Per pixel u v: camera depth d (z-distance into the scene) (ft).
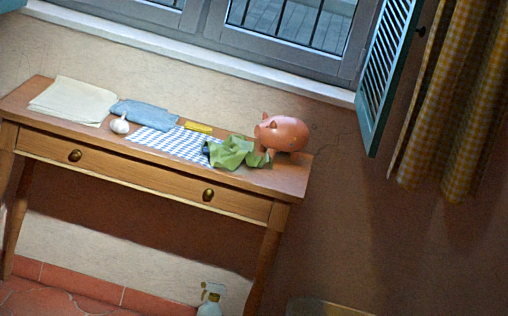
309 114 13.338
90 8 13.705
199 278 14.052
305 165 12.985
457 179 12.613
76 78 13.531
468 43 12.213
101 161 12.244
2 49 13.535
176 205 13.826
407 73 13.080
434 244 13.601
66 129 12.064
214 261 13.970
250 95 13.354
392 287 13.807
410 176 12.656
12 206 14.066
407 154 12.660
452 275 13.681
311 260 13.827
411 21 10.860
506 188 13.319
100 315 13.906
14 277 14.232
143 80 13.447
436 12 12.473
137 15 13.591
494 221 13.442
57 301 13.951
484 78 12.317
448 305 13.790
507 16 12.087
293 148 12.850
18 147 12.305
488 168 13.278
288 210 12.141
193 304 14.156
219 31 13.534
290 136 12.756
